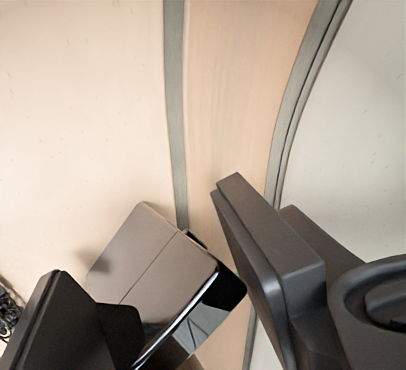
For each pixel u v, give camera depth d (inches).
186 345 2.34
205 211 4.09
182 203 3.93
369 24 3.10
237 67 3.17
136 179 3.44
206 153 3.56
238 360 7.18
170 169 3.53
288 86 3.54
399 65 2.93
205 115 3.28
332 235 3.59
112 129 3.02
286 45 3.29
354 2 3.20
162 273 2.51
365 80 3.08
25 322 2.32
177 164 3.56
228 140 3.56
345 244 3.47
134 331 2.48
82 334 2.80
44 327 2.31
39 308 2.46
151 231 2.99
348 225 3.36
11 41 2.52
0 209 3.09
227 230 2.10
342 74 3.21
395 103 2.93
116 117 2.96
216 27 2.95
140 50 2.77
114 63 2.74
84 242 3.70
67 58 2.63
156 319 2.31
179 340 2.26
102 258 3.71
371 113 3.04
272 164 4.07
